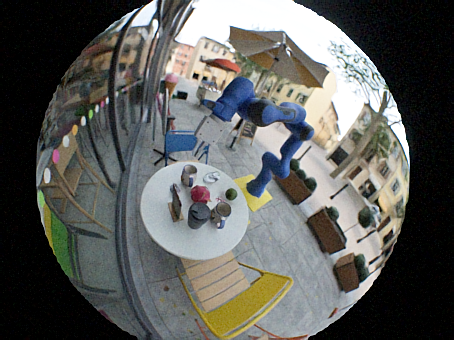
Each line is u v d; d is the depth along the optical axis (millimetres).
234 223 554
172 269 766
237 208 631
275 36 758
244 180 1077
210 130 403
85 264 359
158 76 3393
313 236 1640
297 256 1251
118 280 473
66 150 290
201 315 248
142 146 1669
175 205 443
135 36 1657
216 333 145
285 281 350
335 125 25456
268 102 307
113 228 760
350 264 850
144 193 478
